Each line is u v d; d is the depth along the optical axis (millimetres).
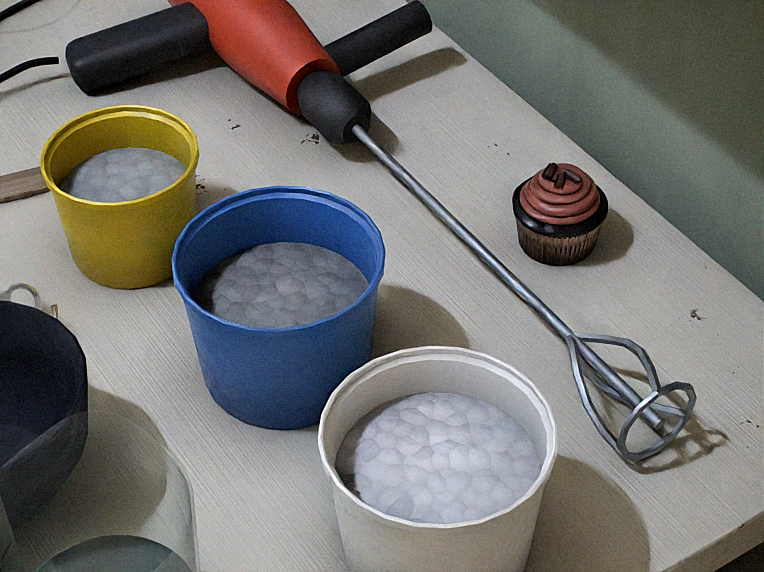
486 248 1061
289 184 1165
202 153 1192
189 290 986
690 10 1065
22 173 1169
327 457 854
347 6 1330
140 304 1077
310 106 1165
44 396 980
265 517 945
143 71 1244
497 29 1288
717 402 1005
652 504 948
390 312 1068
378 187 1161
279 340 927
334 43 1205
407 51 1282
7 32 1310
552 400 1009
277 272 1009
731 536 935
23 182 1162
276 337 925
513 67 1290
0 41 1301
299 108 1200
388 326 1058
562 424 994
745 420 994
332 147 1195
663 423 955
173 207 1051
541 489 855
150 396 1016
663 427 991
